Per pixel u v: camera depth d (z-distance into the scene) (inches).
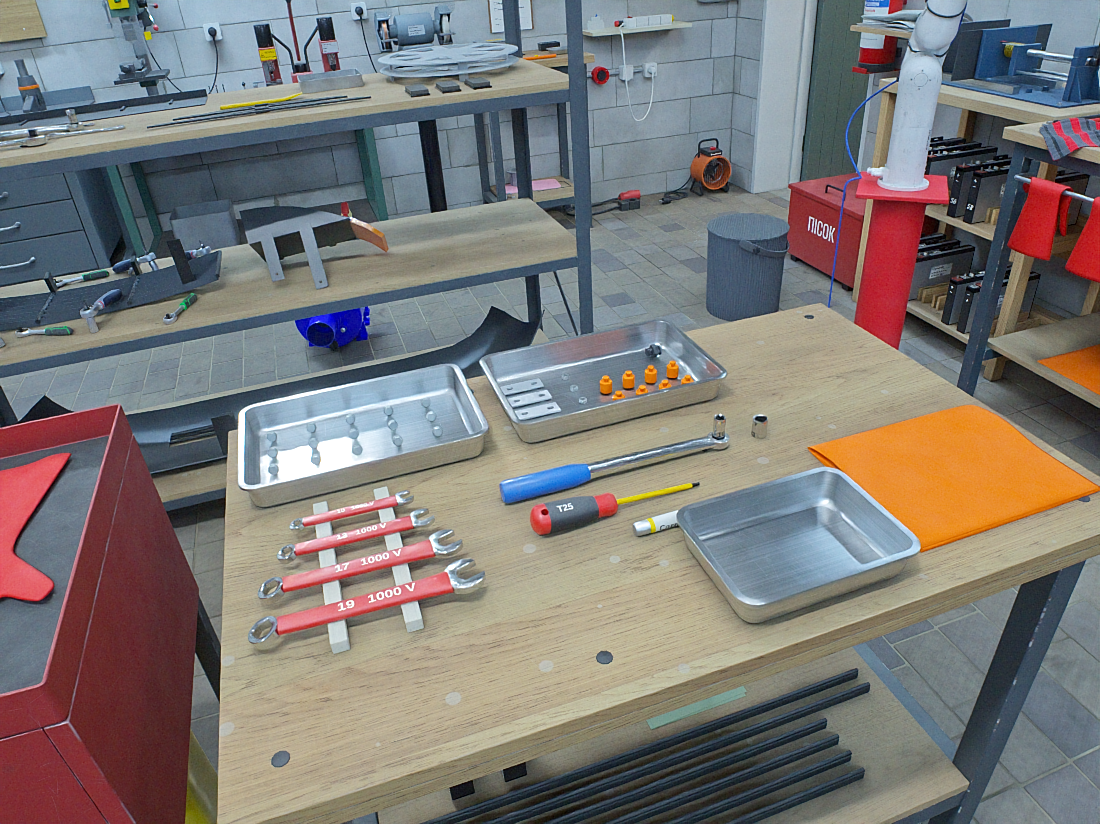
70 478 33.97
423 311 129.97
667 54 163.82
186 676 36.53
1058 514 31.43
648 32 160.19
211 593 75.32
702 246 147.93
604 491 34.74
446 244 85.27
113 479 32.79
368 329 125.17
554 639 27.63
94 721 24.97
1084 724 57.07
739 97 170.97
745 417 39.16
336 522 34.02
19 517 31.19
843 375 42.11
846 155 177.54
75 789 24.53
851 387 40.99
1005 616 66.63
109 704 26.56
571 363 44.89
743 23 162.83
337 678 26.70
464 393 40.37
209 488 80.90
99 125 69.71
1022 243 76.13
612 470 35.30
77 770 24.16
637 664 26.45
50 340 70.26
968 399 39.28
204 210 138.59
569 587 29.79
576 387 42.11
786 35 158.31
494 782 43.97
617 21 155.12
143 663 31.04
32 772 23.61
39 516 31.70
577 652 27.06
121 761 26.34
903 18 107.59
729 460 36.13
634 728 46.44
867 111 133.81
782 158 172.49
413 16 136.14
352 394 41.51
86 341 69.51
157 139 63.42
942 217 101.33
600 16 155.46
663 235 154.42
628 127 169.15
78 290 79.68
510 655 27.13
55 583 28.12
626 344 45.68
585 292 83.83
